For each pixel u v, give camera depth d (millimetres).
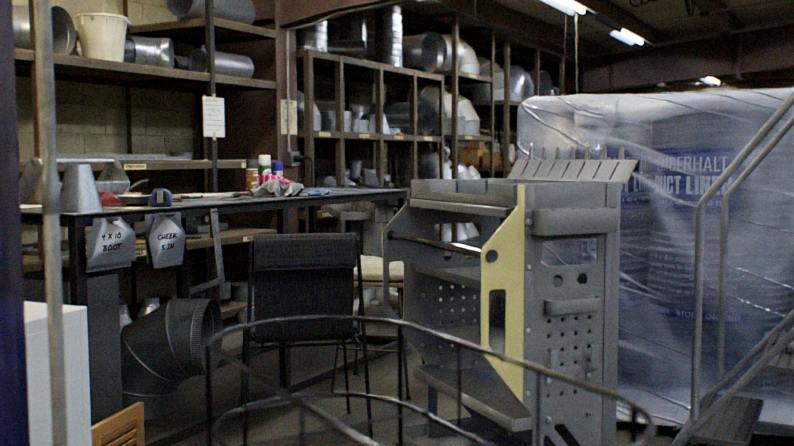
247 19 5524
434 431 2870
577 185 2256
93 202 2787
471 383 2705
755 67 11102
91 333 3050
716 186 2418
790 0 9901
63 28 4333
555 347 2266
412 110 7438
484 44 10731
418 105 7779
